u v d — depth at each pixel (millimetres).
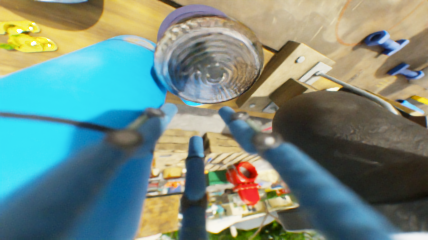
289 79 323
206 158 1802
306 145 141
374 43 298
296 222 122
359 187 98
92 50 135
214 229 9282
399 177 88
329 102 159
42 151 52
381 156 101
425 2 264
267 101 389
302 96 208
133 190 73
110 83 102
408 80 481
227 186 2723
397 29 304
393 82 477
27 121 57
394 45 317
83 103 77
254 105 387
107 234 53
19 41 212
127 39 197
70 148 58
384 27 295
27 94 67
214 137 1912
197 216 74
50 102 68
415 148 98
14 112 58
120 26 220
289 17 248
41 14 194
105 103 86
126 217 63
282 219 132
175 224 1706
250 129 81
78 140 62
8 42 212
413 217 75
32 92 69
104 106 84
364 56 355
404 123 117
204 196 86
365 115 128
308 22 261
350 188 101
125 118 90
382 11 265
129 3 198
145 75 146
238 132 82
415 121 199
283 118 190
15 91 67
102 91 91
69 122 65
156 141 68
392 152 100
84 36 223
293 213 127
